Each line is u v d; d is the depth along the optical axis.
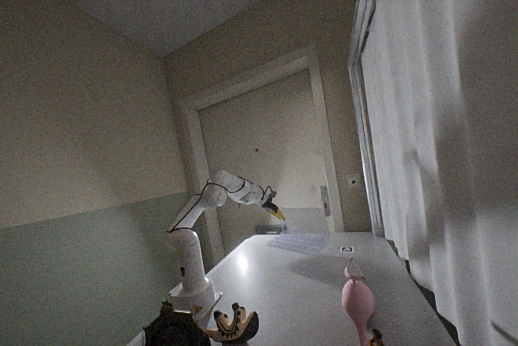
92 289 0.980
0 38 0.816
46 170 0.888
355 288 0.409
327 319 0.508
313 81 1.171
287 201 1.497
